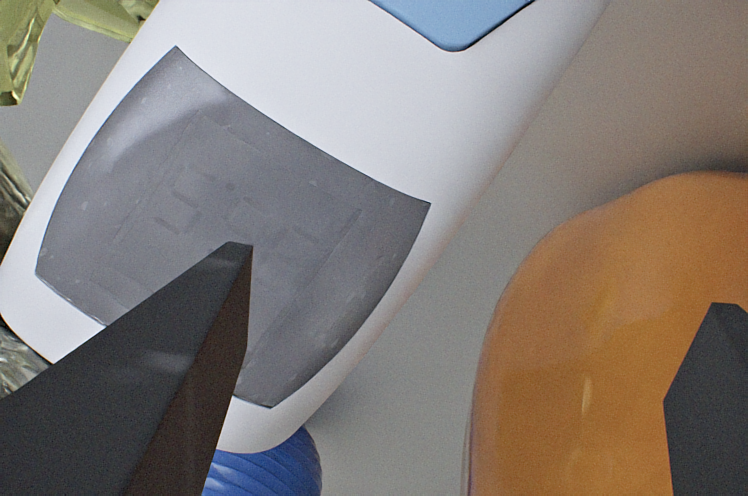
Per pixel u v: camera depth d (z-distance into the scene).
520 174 0.270
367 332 0.104
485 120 0.097
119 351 0.059
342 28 0.093
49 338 0.109
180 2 0.097
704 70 0.231
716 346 0.068
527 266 0.243
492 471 0.214
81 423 0.054
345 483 0.418
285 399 0.107
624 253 0.218
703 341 0.070
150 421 0.055
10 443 0.053
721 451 0.067
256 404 0.107
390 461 0.394
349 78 0.093
